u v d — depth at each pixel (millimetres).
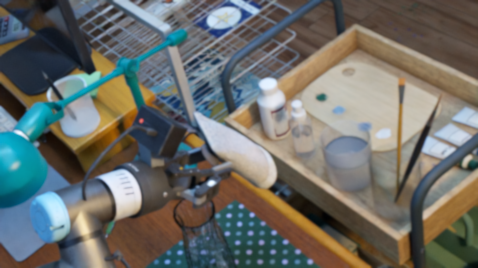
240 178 1505
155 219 1504
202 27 1802
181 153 1132
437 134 1387
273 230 1393
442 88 1454
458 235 1522
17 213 1637
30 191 1207
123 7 1645
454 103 1428
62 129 1625
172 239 1456
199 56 2121
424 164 1358
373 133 1438
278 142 1507
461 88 1409
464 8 2657
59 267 989
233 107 1524
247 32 2956
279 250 1359
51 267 993
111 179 1026
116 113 1614
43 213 979
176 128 1006
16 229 1606
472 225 1463
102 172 1642
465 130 1378
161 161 1052
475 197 1271
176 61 1593
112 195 1011
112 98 1652
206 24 1805
